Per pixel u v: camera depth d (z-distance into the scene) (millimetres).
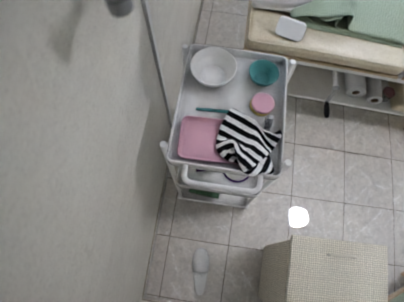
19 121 344
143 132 994
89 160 582
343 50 1134
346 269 969
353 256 951
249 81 940
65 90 445
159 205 1541
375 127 1779
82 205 575
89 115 550
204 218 1599
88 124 552
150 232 1402
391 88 1506
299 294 945
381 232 1571
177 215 1603
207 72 945
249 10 1223
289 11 1162
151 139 1135
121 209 860
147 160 1120
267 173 819
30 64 346
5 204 337
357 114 1806
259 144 834
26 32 327
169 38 1162
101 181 666
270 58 947
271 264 1278
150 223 1370
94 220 652
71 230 537
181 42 1466
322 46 1138
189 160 855
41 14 348
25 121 356
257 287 1484
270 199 1633
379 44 1148
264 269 1418
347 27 1148
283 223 1590
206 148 864
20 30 316
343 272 966
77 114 499
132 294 1164
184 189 1477
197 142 869
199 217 1600
